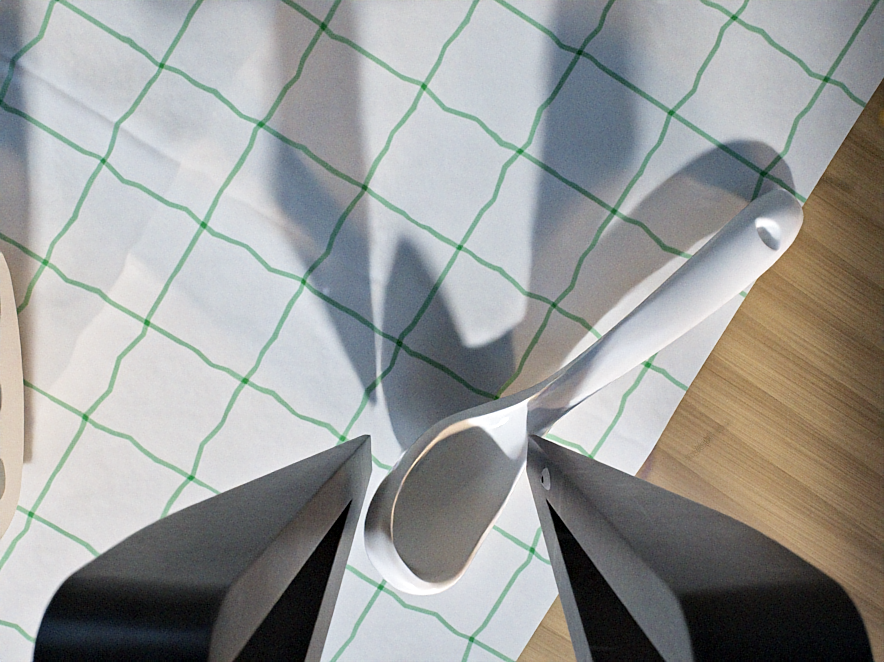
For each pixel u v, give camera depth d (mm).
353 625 156
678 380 155
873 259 157
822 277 157
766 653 65
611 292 153
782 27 151
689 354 155
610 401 154
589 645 102
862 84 153
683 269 140
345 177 149
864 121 155
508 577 157
